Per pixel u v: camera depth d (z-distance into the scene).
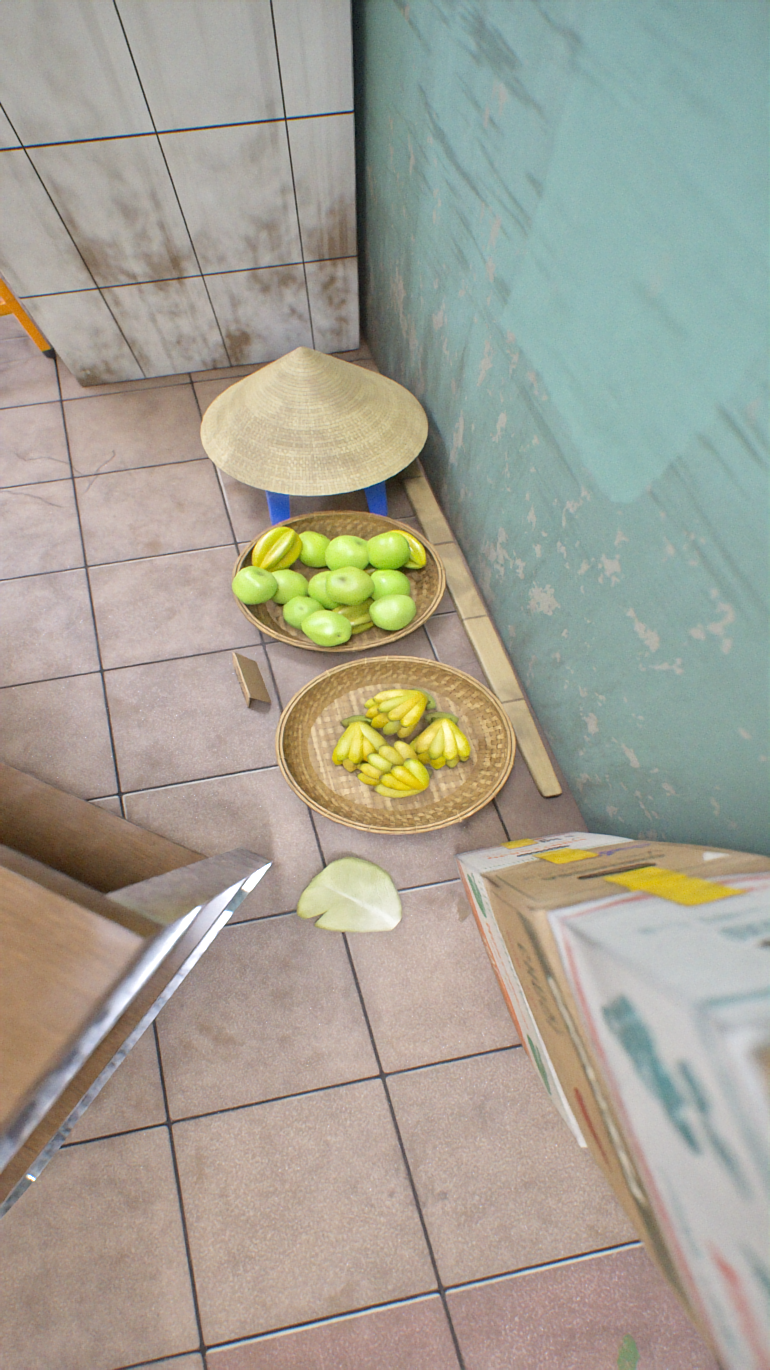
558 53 0.373
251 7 0.621
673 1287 0.330
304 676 0.852
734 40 0.262
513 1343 0.570
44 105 0.669
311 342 1.079
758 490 0.326
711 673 0.416
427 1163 0.626
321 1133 0.637
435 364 0.779
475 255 0.570
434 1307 0.581
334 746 0.807
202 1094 0.652
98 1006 0.322
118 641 0.876
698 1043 0.195
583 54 0.352
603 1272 0.590
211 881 0.505
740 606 0.367
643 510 0.434
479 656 0.845
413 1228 0.605
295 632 0.877
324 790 0.776
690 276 0.326
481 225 0.540
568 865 0.494
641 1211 0.345
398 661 0.788
